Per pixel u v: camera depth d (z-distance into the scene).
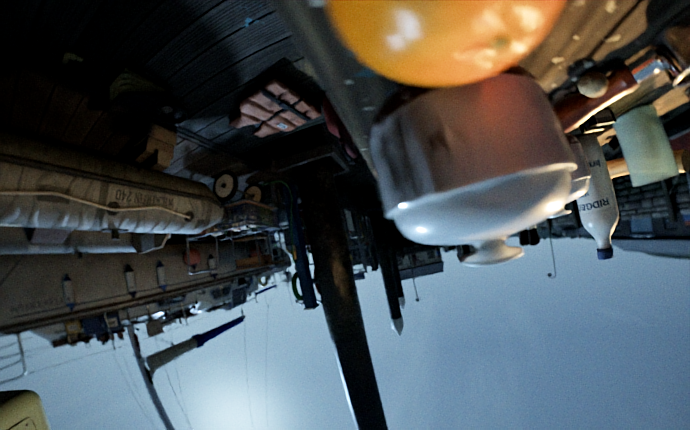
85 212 0.521
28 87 0.283
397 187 0.108
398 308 7.139
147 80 0.638
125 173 0.711
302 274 2.576
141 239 1.260
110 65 0.477
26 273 1.040
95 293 1.799
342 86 0.123
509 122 0.073
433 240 0.110
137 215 0.785
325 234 2.314
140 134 0.930
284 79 0.994
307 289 2.548
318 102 1.288
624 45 0.067
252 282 5.245
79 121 0.604
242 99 1.027
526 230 0.539
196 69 0.749
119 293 2.132
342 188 5.928
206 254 4.037
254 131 1.421
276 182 2.580
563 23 0.067
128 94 0.544
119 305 2.070
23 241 0.472
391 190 0.113
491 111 0.075
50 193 0.355
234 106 1.103
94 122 0.680
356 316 2.262
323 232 2.316
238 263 3.492
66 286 1.394
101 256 2.114
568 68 0.107
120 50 0.450
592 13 0.054
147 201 0.822
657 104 0.139
